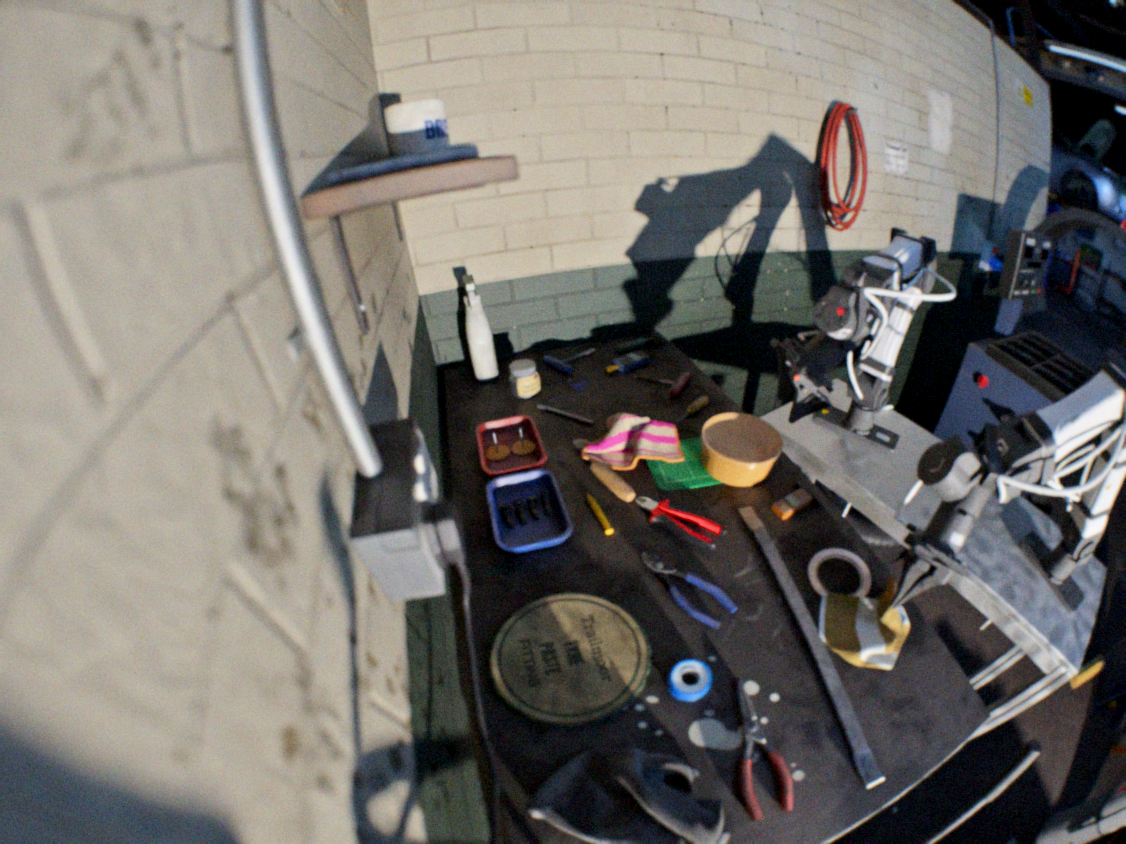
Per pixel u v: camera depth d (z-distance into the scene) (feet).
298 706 0.474
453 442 3.020
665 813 0.915
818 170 3.543
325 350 0.875
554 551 2.170
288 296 0.799
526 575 2.059
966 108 3.109
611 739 1.332
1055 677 0.850
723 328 4.422
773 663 1.481
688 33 2.646
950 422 4.292
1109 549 2.842
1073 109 6.712
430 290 3.611
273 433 0.679
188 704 0.277
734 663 1.524
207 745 0.269
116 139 0.279
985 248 4.449
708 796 1.060
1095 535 0.926
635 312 4.121
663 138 3.204
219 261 0.554
